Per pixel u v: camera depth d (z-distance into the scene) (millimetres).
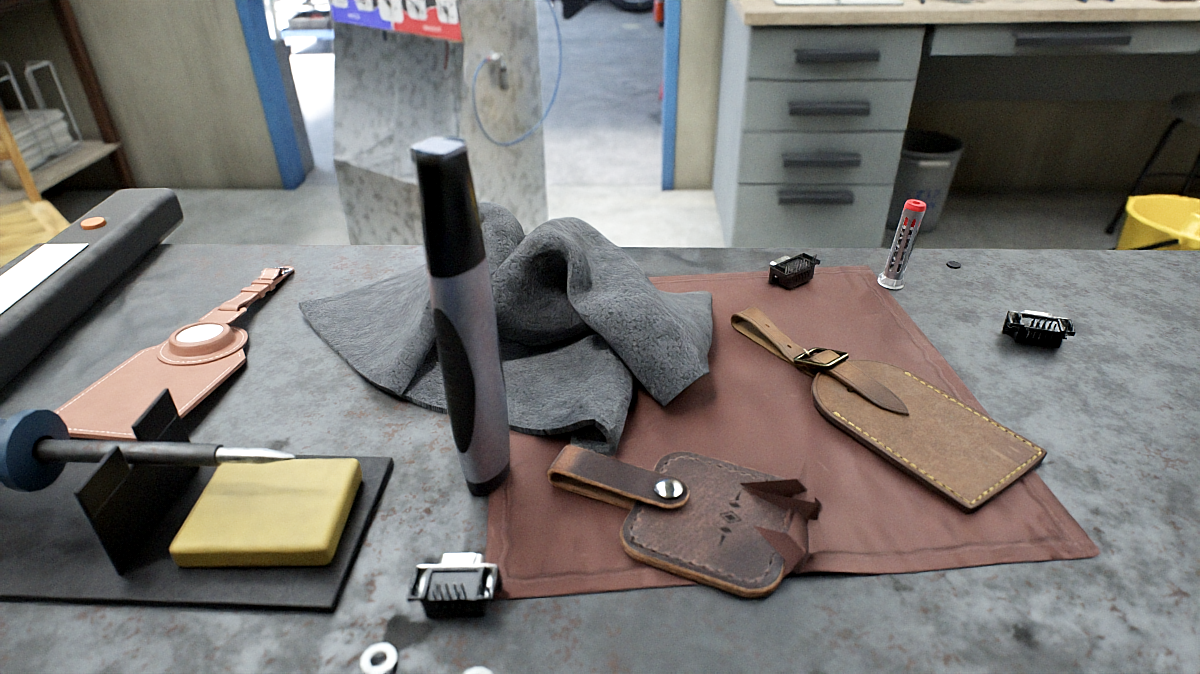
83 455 287
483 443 303
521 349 406
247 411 373
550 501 317
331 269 498
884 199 2047
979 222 2503
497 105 1705
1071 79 2446
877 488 319
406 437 354
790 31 1828
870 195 2043
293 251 522
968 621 265
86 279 452
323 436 356
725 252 506
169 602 275
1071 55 2406
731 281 471
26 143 2492
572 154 3141
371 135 1996
